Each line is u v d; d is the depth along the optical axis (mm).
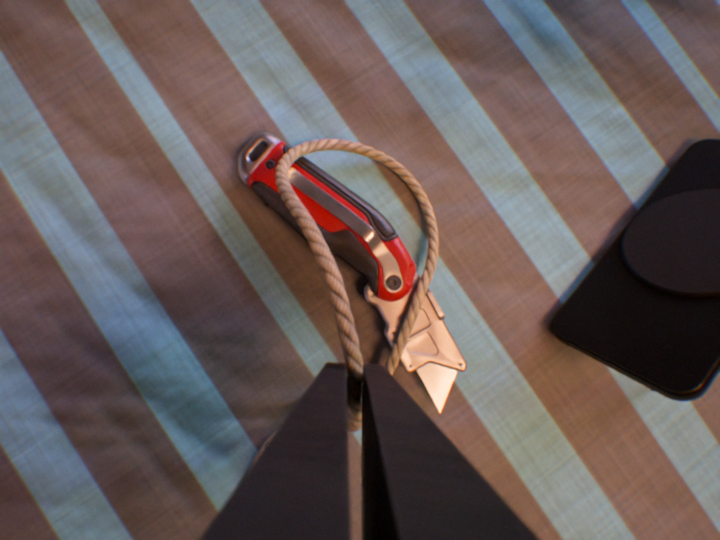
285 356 219
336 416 93
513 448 222
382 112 237
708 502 226
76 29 231
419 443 81
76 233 219
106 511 205
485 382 225
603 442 225
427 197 233
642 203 242
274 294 222
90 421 210
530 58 247
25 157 221
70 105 226
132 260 219
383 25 243
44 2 231
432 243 218
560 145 242
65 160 222
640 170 244
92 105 227
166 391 214
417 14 245
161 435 211
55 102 225
